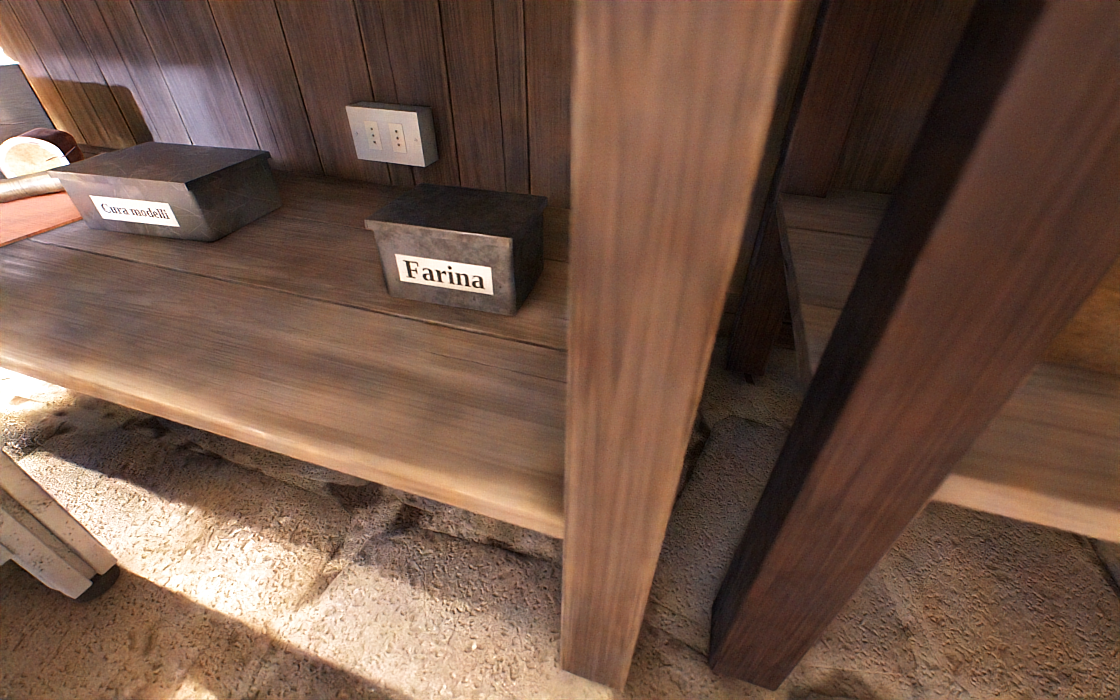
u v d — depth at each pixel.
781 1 0.117
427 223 0.459
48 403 0.683
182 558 0.501
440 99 0.752
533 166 0.769
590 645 0.373
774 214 0.608
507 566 0.501
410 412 0.380
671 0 0.124
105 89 0.943
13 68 0.747
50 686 0.407
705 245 0.159
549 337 0.466
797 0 0.118
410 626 0.451
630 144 0.148
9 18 0.913
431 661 0.428
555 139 0.734
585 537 0.285
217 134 0.924
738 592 0.368
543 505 0.314
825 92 0.518
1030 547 0.531
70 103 0.993
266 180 0.687
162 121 0.947
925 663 0.438
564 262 0.601
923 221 0.182
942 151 0.178
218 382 0.403
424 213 0.479
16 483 0.386
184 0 0.784
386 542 0.520
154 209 0.601
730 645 0.388
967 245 0.171
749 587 0.338
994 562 0.516
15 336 0.449
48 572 0.419
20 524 0.393
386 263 0.493
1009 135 0.150
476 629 0.450
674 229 0.159
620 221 0.164
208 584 0.480
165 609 0.460
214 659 0.427
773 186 0.624
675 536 0.533
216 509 0.548
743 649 0.385
